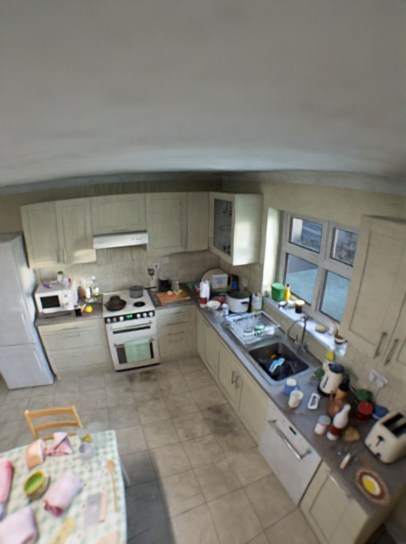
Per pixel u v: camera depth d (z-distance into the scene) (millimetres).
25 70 179
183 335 3174
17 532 839
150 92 268
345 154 689
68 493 953
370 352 1172
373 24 131
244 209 2474
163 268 3398
